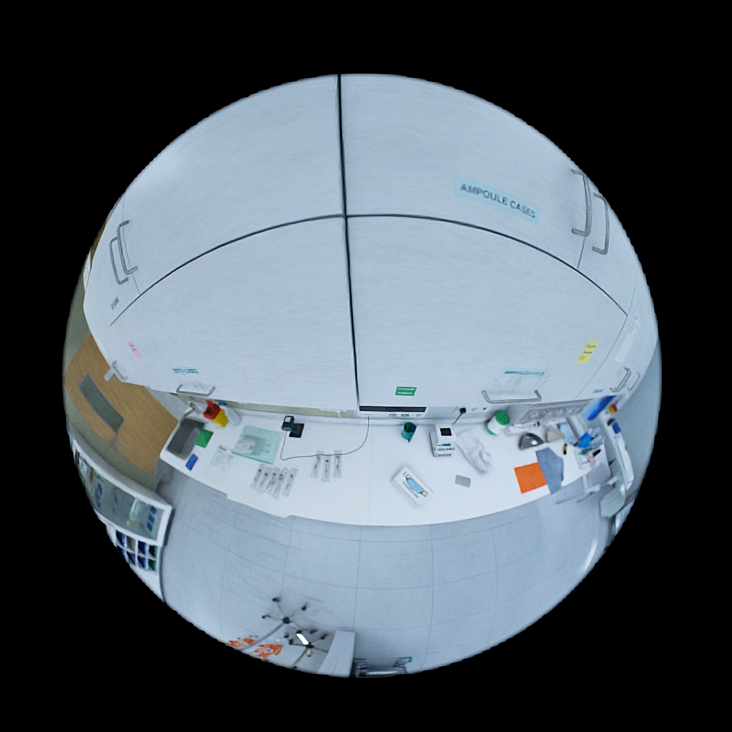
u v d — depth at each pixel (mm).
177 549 691
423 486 714
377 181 125
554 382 308
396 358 303
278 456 923
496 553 856
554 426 898
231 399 423
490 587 606
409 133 74
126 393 896
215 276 190
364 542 1143
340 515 693
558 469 648
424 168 106
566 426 843
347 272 207
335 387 349
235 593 588
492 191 106
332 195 131
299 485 802
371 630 486
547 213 94
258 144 70
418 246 175
